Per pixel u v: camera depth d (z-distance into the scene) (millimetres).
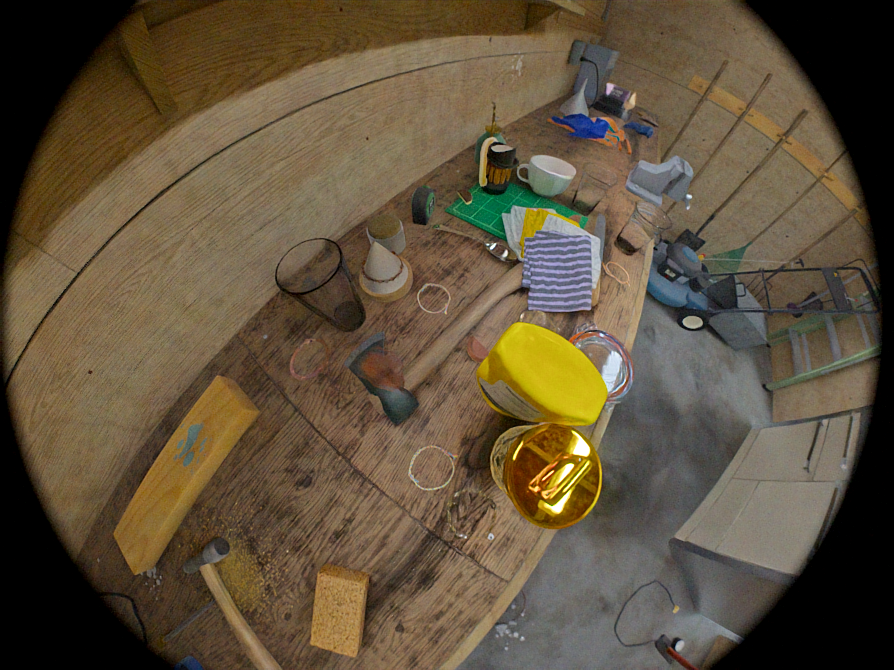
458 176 575
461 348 359
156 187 171
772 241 1062
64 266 114
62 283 116
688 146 1139
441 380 337
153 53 77
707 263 1503
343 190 413
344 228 473
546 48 625
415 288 410
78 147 84
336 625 168
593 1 579
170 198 191
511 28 439
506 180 503
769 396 1079
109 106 90
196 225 235
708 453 969
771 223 965
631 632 582
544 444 201
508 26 427
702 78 780
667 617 582
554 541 855
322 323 378
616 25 856
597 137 726
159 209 186
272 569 211
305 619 183
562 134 747
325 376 337
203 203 229
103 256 150
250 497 253
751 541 451
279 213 333
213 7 103
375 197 494
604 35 947
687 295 1270
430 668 160
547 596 734
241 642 140
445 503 263
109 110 92
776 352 1185
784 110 541
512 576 219
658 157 739
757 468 723
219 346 354
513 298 401
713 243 1453
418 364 324
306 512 251
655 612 612
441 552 235
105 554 156
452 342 340
